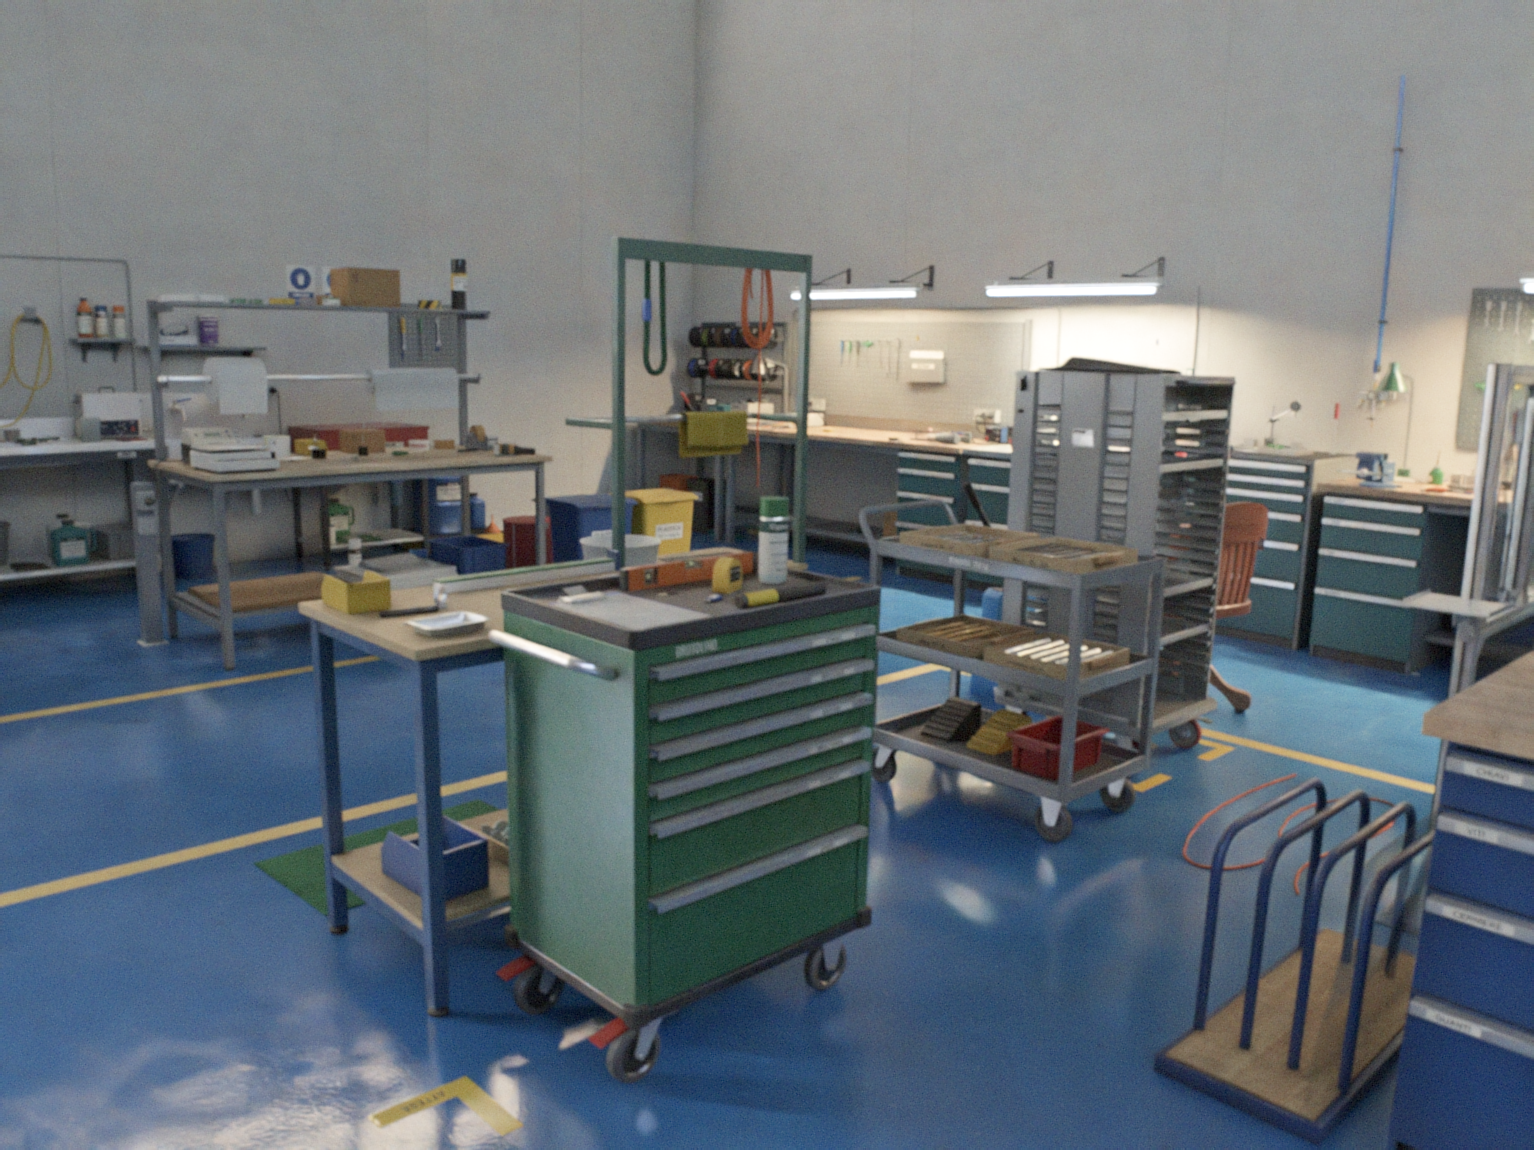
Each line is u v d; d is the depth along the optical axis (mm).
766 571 2822
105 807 3852
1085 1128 2350
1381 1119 2372
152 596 5911
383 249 8569
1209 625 4620
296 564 8175
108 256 7342
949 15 8262
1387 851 3715
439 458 6255
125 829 3683
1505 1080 2049
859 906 2831
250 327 8012
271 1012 2696
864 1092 2462
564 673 2435
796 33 9308
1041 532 4510
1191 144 7121
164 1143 2226
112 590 7204
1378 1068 2485
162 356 7552
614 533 3704
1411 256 6304
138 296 7499
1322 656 6162
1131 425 4197
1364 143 6406
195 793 4000
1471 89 5987
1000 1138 2318
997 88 8055
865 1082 2497
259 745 4499
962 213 8383
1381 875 2342
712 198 10214
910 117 8611
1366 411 6573
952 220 8452
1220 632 6641
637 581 2723
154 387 5837
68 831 3651
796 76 9361
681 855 2417
